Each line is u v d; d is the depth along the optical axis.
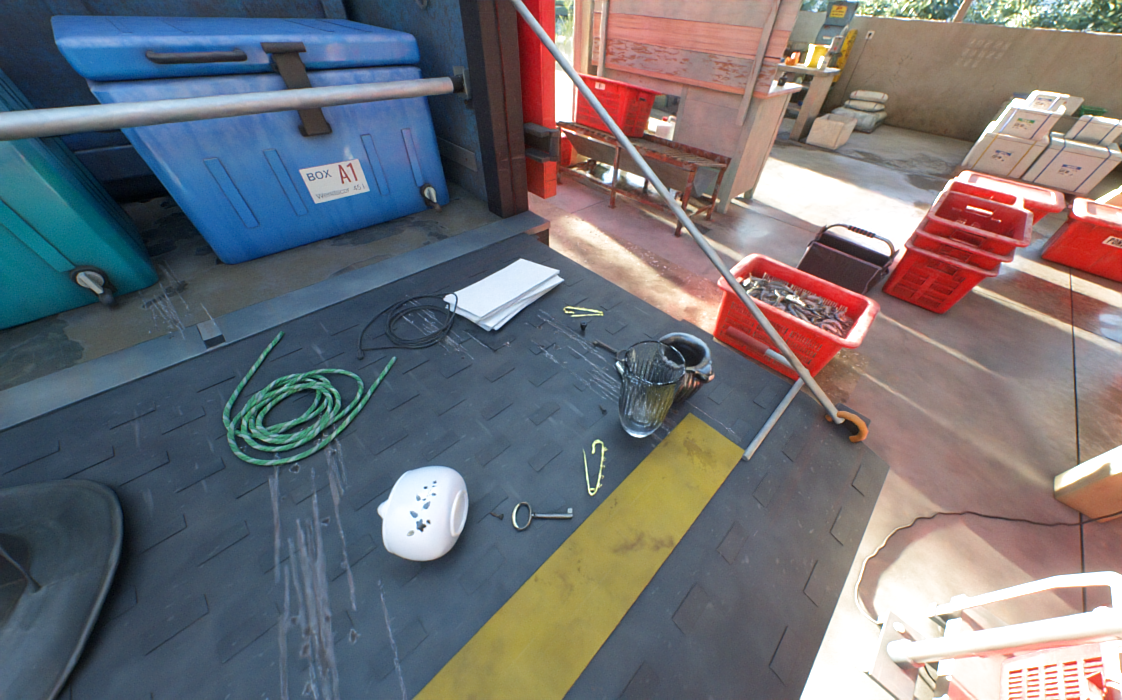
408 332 0.686
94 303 0.698
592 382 0.620
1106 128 3.432
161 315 0.684
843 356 1.803
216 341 0.658
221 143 0.698
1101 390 1.728
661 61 2.682
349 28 0.827
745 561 0.447
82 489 0.441
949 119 5.209
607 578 0.408
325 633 0.365
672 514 0.463
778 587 0.440
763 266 1.837
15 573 0.362
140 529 0.425
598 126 2.781
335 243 0.900
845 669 0.945
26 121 0.507
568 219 2.735
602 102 2.682
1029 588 0.791
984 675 0.851
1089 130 3.505
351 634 0.365
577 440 0.540
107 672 0.338
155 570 0.397
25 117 0.507
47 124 0.519
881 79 5.482
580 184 3.248
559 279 0.796
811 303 1.670
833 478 0.547
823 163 4.074
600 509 0.463
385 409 0.561
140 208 0.976
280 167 0.774
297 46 0.677
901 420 1.537
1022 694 0.773
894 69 5.342
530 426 0.553
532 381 0.615
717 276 2.272
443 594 0.395
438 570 0.411
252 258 0.826
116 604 0.373
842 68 5.557
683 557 0.434
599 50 2.951
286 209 0.822
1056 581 0.749
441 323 0.710
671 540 0.440
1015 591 0.816
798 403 0.612
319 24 0.857
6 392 0.547
